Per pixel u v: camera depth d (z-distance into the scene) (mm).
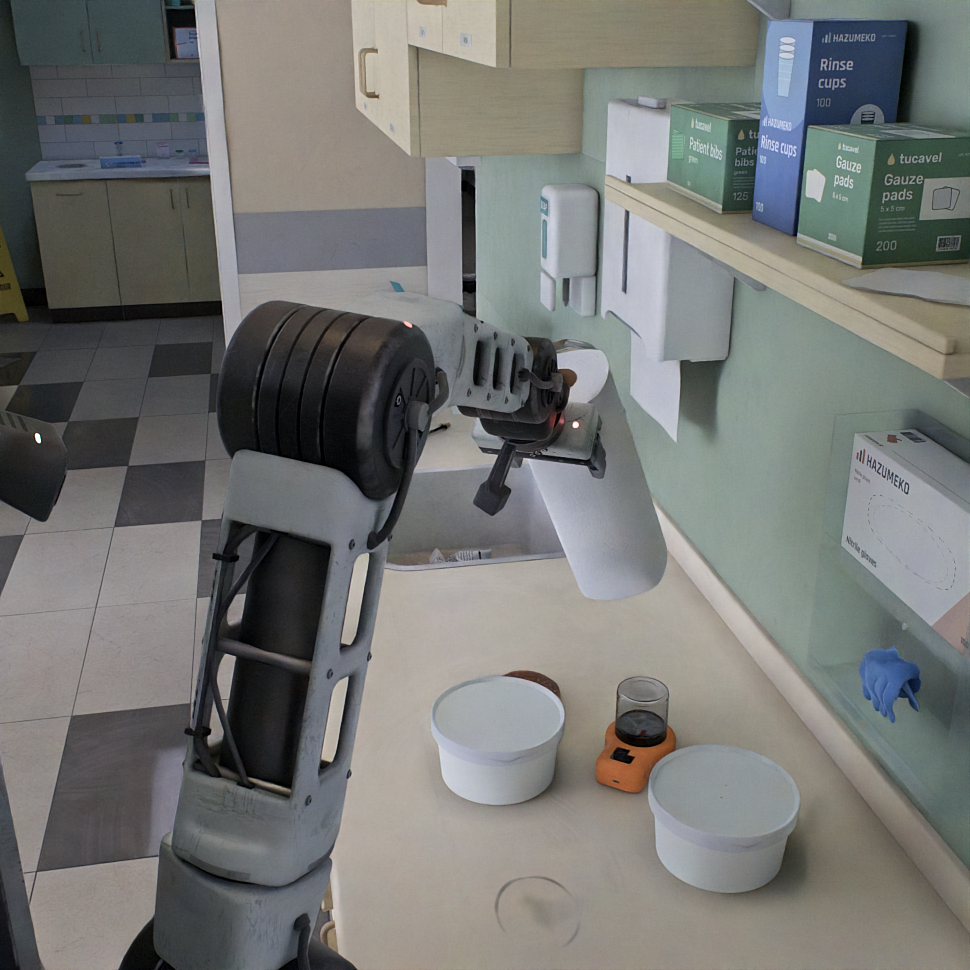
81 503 4414
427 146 2235
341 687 1562
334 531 642
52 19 6396
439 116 2219
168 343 6450
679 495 1897
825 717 1416
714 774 1259
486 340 835
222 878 668
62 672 3309
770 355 1516
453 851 1262
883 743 1305
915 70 1141
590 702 1527
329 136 4236
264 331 648
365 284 4460
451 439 2435
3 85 6760
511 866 1240
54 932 2389
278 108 4167
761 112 1222
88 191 6554
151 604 3677
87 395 5612
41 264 7165
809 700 1456
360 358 628
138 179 6581
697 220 1206
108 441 5029
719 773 1261
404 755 1422
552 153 2286
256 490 653
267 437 646
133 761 2923
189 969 686
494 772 1311
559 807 1330
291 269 4384
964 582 999
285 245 4347
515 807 1330
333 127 4227
